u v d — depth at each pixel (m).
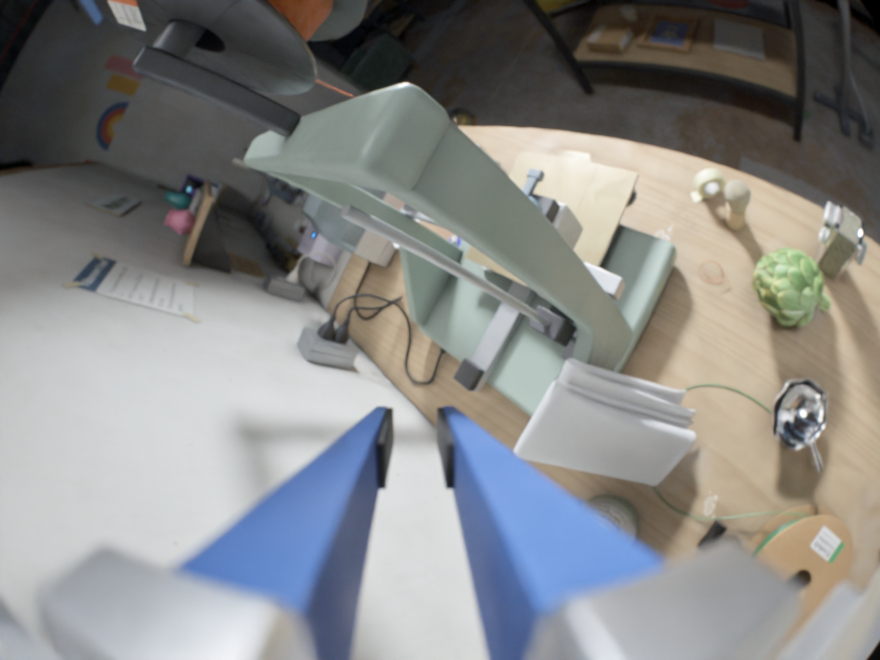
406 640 0.218
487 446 0.060
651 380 0.427
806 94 0.547
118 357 0.340
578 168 0.468
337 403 0.590
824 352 0.231
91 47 0.923
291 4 0.116
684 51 0.872
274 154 0.221
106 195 0.957
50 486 0.137
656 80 1.228
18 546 0.069
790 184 0.736
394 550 0.329
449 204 0.143
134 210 0.995
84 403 0.239
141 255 0.675
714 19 0.706
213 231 0.847
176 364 0.418
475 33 2.489
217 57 0.161
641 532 0.374
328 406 0.564
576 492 0.464
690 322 0.399
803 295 0.220
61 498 0.139
